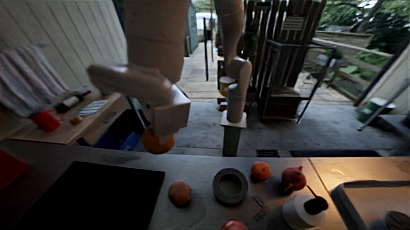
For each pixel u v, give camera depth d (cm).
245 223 32.9
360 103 210.5
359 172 41.1
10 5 63.0
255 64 187.7
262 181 42.2
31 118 58.7
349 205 32.0
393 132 160.6
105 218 33.1
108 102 92.3
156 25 11.1
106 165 47.5
